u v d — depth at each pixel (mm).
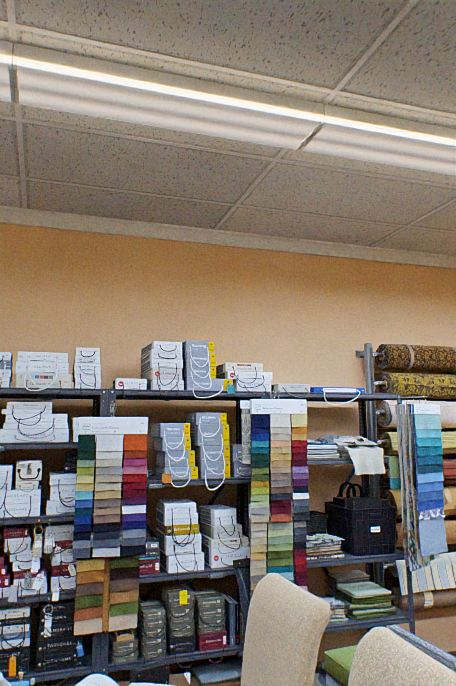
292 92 2284
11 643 2685
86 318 3540
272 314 3950
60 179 3061
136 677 1947
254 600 2241
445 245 4204
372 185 3159
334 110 2374
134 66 2116
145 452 2891
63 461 3368
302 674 1824
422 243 4155
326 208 3482
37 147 2716
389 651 1550
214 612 3003
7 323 3388
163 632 2907
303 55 2060
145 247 3732
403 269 4361
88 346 3517
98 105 2227
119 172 2981
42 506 3152
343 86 2247
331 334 4075
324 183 3128
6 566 2729
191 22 1891
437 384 4032
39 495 2821
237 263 3925
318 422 3935
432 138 2535
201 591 3147
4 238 3458
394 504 3799
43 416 2884
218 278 3863
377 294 4251
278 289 3995
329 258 4167
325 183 3128
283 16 1866
